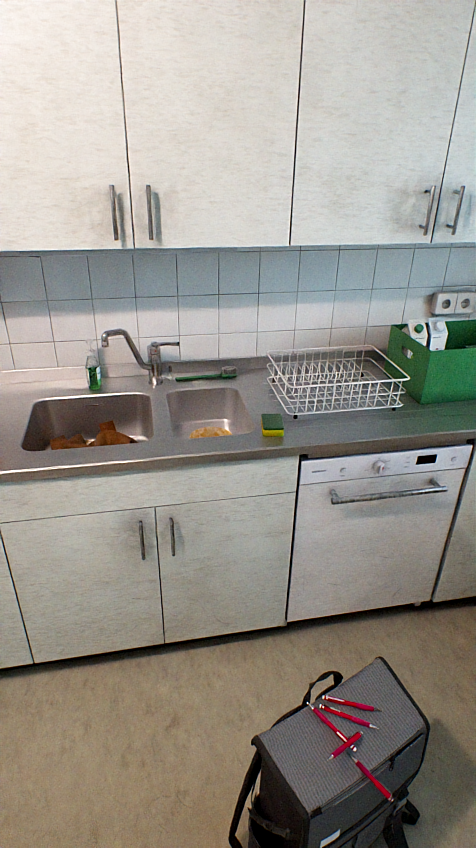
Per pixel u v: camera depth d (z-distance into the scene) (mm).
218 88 1337
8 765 1639
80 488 1533
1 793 1570
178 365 2039
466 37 1391
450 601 2239
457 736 1744
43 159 1337
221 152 1409
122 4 1221
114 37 1247
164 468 1556
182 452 1553
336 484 1725
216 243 1519
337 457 1674
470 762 1672
